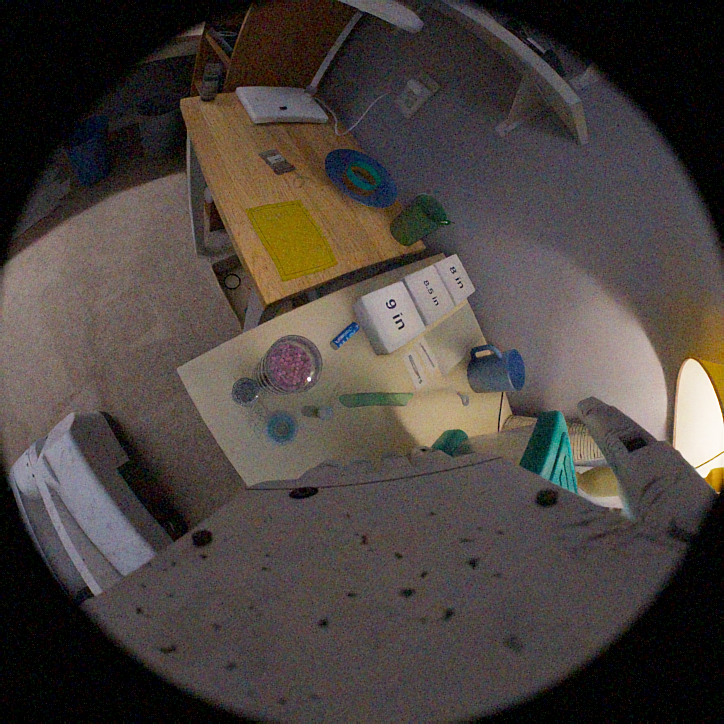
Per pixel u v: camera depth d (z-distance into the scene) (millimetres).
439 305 422
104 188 614
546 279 394
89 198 571
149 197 758
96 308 632
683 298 186
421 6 157
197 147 297
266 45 246
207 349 878
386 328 354
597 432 67
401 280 395
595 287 323
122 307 699
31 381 419
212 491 799
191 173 473
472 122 319
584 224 287
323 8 177
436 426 426
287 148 395
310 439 311
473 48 199
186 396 812
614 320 316
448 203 464
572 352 412
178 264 838
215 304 912
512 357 458
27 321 412
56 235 482
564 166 257
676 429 233
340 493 60
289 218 380
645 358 284
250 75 321
